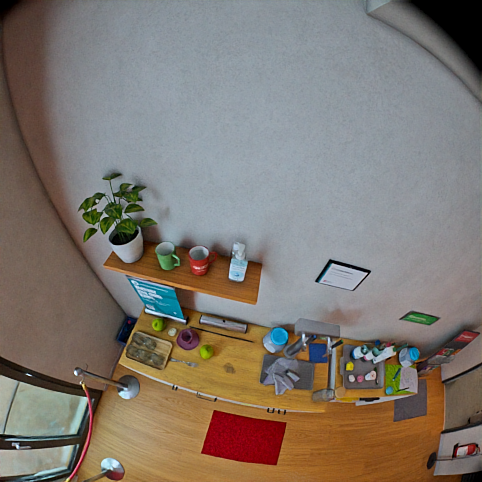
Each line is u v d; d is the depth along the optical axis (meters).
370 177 0.419
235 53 0.276
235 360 1.218
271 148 0.469
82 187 0.745
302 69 0.267
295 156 0.465
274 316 1.209
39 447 0.762
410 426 1.211
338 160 0.425
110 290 1.634
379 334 1.067
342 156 0.411
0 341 0.625
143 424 1.598
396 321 0.897
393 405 1.483
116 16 0.170
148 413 1.675
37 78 0.293
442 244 0.428
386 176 0.391
